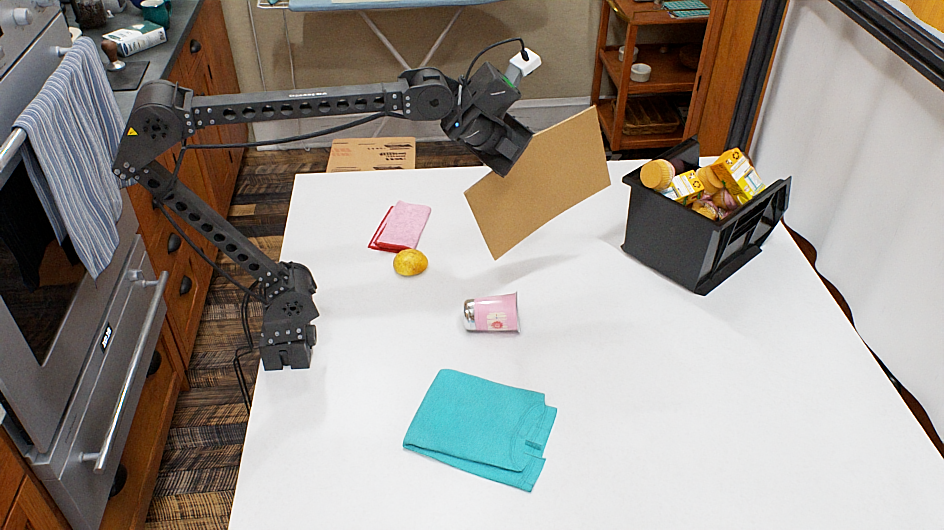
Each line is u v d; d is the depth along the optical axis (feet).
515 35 11.342
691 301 4.935
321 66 11.341
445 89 3.540
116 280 5.951
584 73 11.876
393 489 3.822
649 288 5.037
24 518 4.521
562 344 4.627
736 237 4.926
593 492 3.807
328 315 4.833
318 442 4.051
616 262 5.253
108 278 5.796
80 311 5.271
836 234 4.936
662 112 11.681
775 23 5.485
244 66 11.214
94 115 5.203
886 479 3.866
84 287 5.361
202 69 9.333
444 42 11.296
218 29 10.317
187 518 6.917
